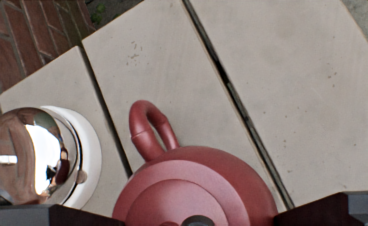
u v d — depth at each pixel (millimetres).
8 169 240
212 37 258
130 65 276
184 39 265
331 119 224
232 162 194
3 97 312
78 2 1196
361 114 219
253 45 248
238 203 174
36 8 909
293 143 229
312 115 228
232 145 242
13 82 683
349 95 223
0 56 687
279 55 241
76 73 291
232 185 177
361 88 222
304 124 229
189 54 262
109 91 279
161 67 268
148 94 267
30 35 822
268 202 190
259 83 242
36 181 234
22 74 724
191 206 175
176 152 197
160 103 263
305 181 223
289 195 225
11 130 245
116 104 275
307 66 234
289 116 233
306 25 238
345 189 216
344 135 221
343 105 223
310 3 240
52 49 878
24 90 305
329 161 221
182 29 267
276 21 245
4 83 658
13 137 243
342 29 231
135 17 282
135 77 273
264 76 242
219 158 192
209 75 254
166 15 273
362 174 214
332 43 231
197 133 251
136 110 207
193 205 175
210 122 249
